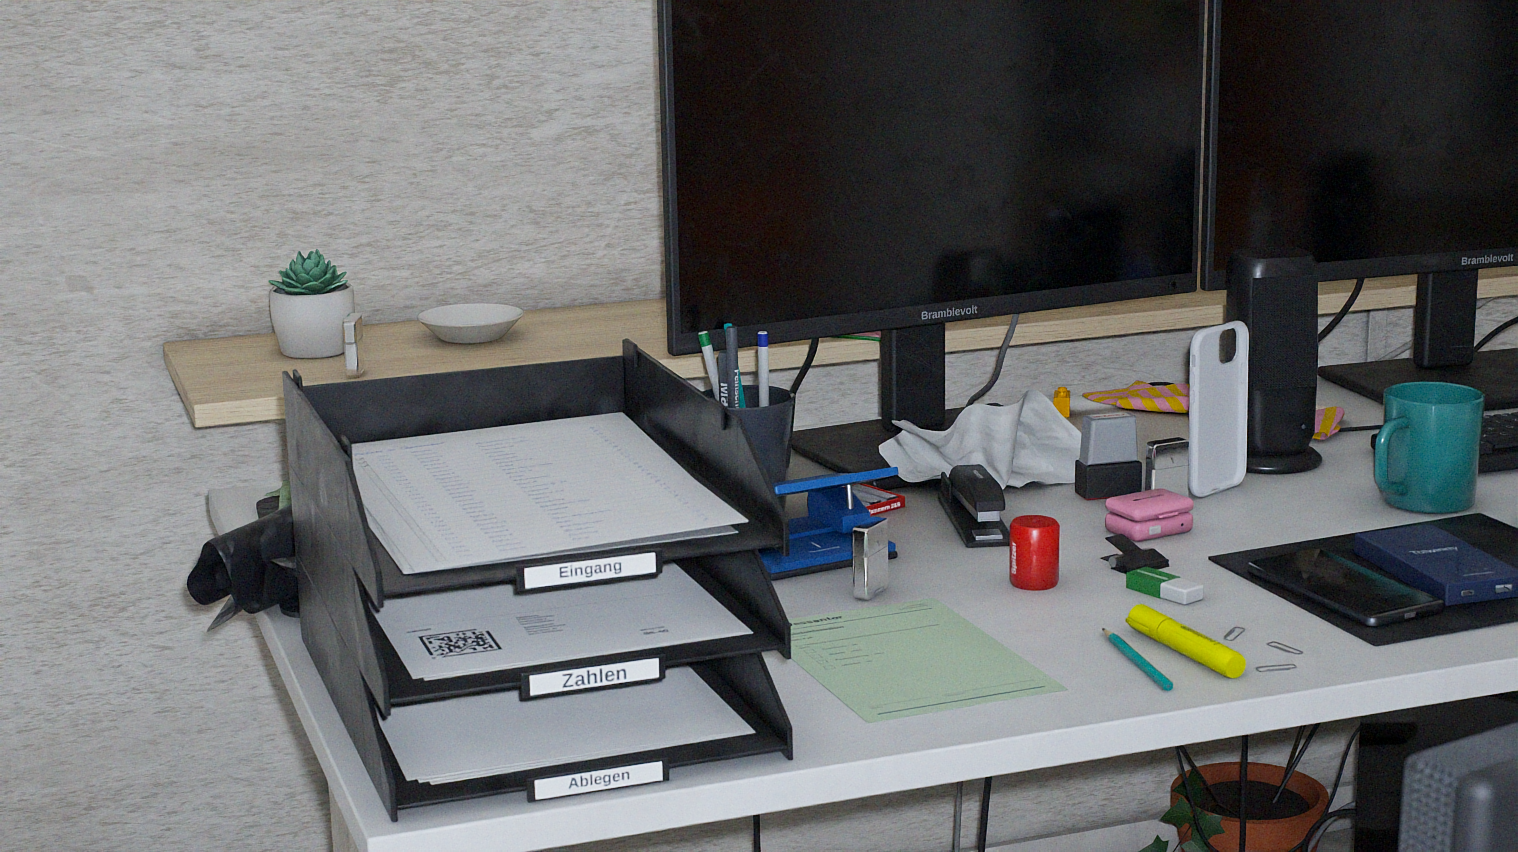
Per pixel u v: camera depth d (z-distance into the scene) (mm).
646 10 2512
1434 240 2306
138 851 2545
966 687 1596
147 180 2382
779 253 2048
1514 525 1926
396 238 2480
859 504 1904
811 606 1767
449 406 1711
